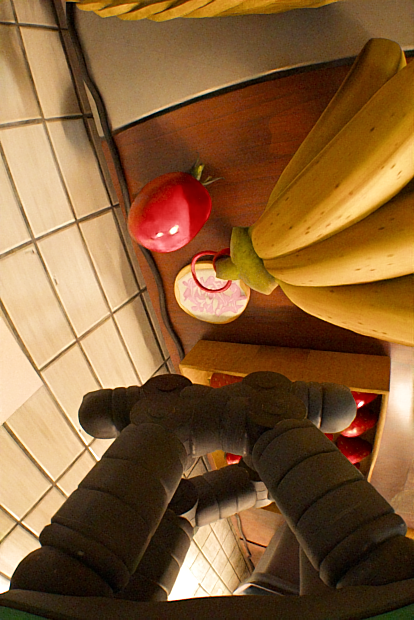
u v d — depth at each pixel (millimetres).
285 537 384
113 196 306
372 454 250
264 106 181
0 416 213
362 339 236
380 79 99
